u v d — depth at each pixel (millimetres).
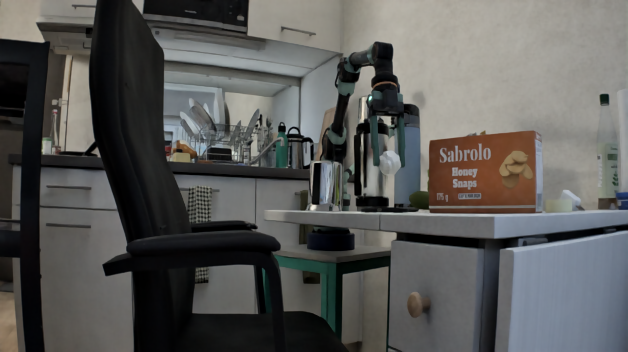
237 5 2261
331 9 2532
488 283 535
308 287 2135
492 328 538
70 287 1609
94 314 1654
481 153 692
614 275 622
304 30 2399
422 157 1881
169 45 2377
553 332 513
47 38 1924
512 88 1411
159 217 767
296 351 878
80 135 2390
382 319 2110
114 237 1717
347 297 2235
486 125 1531
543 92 1282
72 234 1627
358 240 2277
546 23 1256
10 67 953
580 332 555
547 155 1267
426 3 1858
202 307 1887
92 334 1643
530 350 485
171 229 866
